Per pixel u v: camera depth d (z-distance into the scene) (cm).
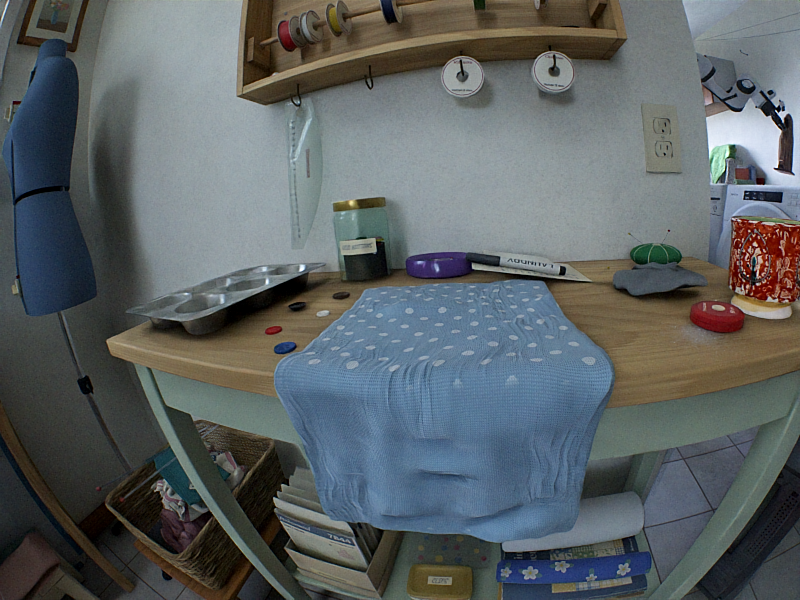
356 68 42.6
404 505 19.8
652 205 45.4
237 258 59.0
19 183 28.1
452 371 17.6
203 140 54.4
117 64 53.6
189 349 23.9
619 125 43.5
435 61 43.4
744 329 18.9
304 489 45.4
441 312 28.8
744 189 111.1
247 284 39.4
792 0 74.0
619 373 17.3
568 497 18.1
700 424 19.1
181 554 28.2
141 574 37.8
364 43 45.4
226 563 36.8
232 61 49.6
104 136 59.5
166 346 24.3
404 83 46.9
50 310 35.3
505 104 45.6
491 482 17.6
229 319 32.2
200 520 40.4
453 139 48.0
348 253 43.5
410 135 48.8
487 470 17.5
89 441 55.0
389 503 19.9
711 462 76.2
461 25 42.7
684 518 60.2
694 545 25.8
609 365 16.2
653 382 16.3
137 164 58.9
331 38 45.8
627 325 23.7
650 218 45.9
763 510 29.5
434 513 20.7
